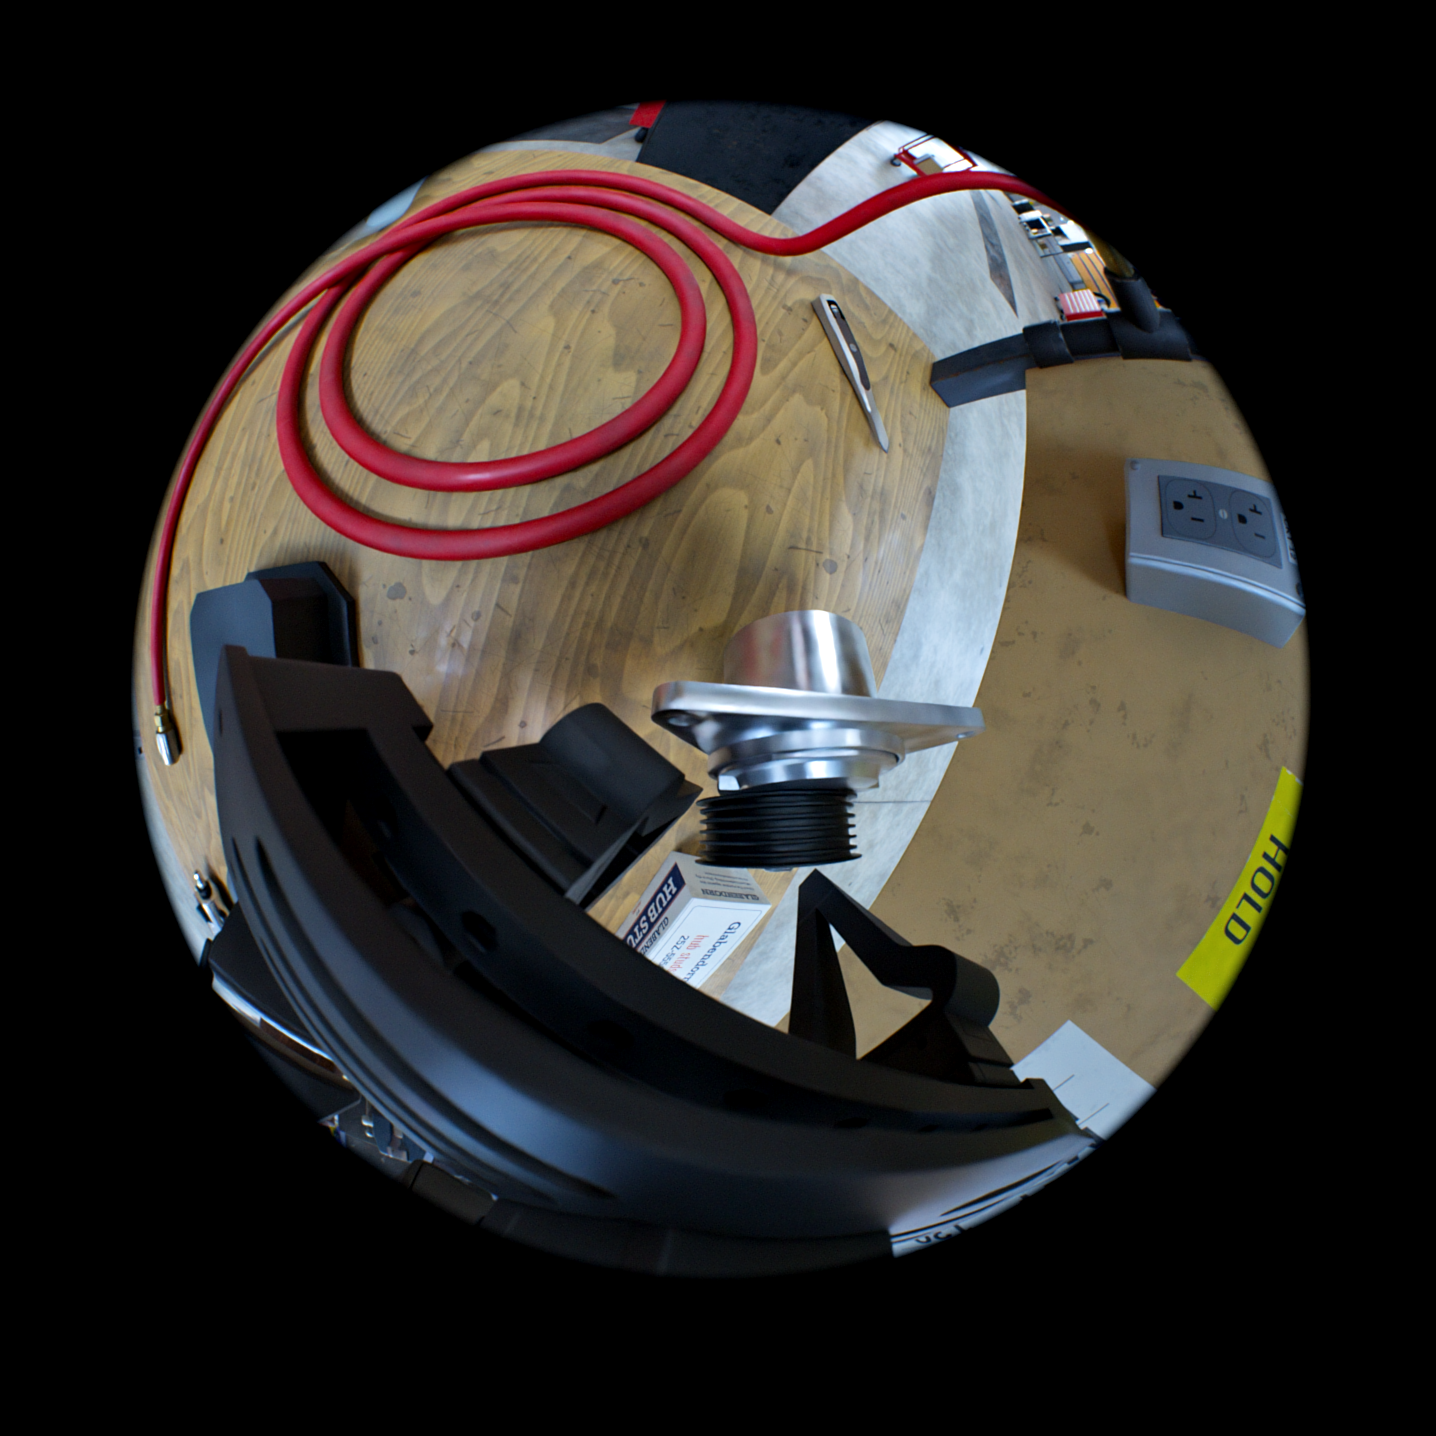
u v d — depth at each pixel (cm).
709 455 17.3
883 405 20.8
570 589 16.6
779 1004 245.1
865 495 22.5
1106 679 11.0
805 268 14.2
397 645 13.2
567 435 14.0
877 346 18.8
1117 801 9.4
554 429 13.6
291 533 8.1
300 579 8.2
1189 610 6.2
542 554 15.5
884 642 27.3
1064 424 12.1
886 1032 15.3
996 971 11.7
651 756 5.1
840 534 22.5
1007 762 15.6
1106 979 6.1
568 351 12.1
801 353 17.0
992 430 151.1
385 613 12.5
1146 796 8.0
